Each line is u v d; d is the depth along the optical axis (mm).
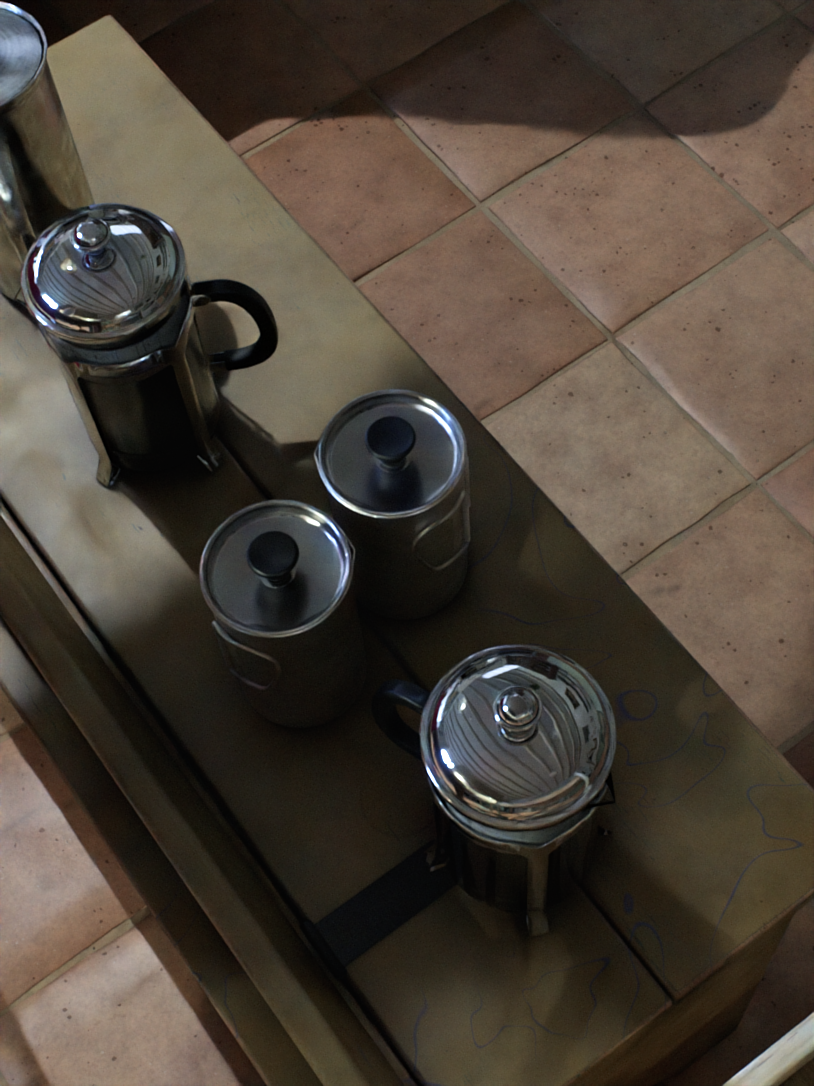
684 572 1659
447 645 1131
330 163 1927
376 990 1027
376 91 1973
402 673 1124
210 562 1006
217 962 1041
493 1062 1003
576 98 1949
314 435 1215
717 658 1615
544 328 1803
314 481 1197
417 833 1072
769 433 1727
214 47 2021
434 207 1888
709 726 1093
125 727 1055
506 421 1751
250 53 2013
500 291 1829
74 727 1120
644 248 1845
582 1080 1106
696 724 1094
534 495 1181
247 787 1093
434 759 890
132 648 1145
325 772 1095
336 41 2014
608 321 1802
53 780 1597
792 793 1069
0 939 1530
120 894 1542
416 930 1043
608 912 1042
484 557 1160
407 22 2021
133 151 1349
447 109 1953
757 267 1823
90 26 1416
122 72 1389
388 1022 1018
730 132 1912
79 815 1580
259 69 2000
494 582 1151
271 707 1084
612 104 1941
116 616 1157
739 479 1703
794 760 1563
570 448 1732
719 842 1057
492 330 1806
